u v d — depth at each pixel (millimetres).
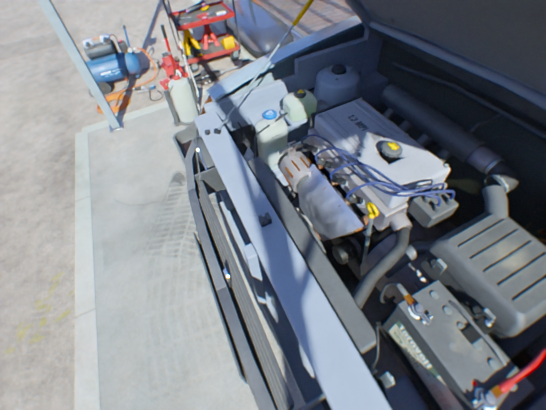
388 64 1424
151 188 1950
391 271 886
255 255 807
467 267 709
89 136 2388
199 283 1487
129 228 1747
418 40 1050
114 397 1193
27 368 1289
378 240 1002
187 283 1492
